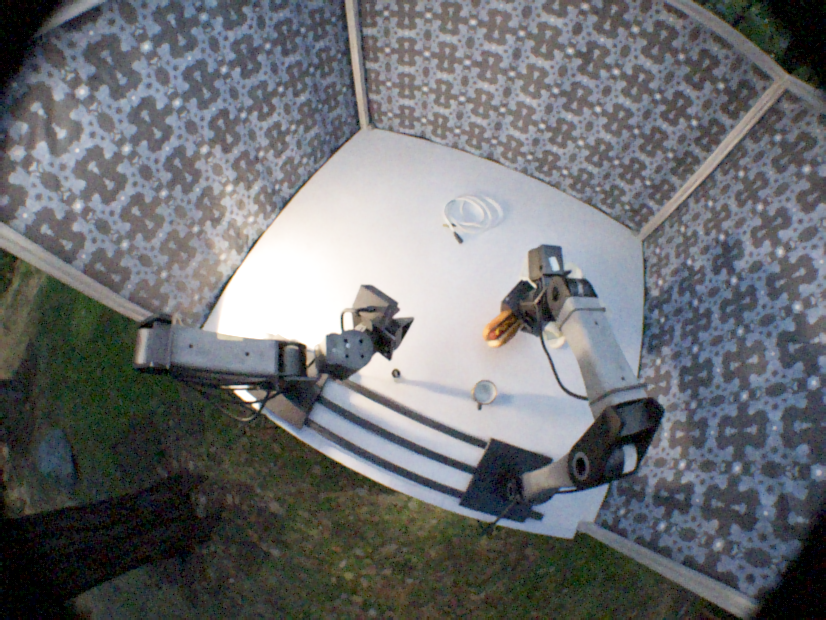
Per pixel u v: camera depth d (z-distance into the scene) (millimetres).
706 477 254
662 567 201
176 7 181
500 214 857
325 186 908
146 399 1328
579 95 581
